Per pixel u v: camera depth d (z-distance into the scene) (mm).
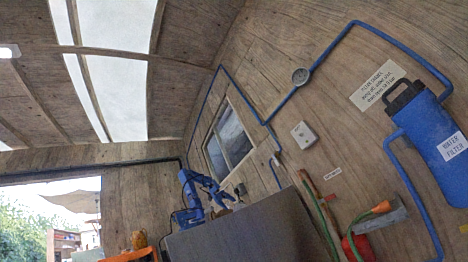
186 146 2112
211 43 1046
